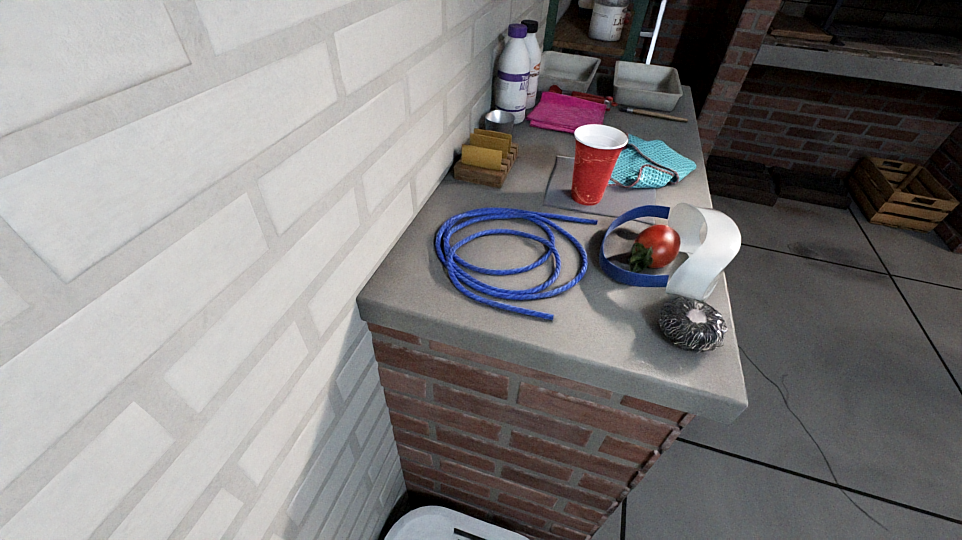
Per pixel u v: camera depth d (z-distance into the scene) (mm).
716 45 1986
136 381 254
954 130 2201
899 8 1962
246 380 350
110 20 195
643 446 559
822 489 1190
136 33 207
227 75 264
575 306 513
